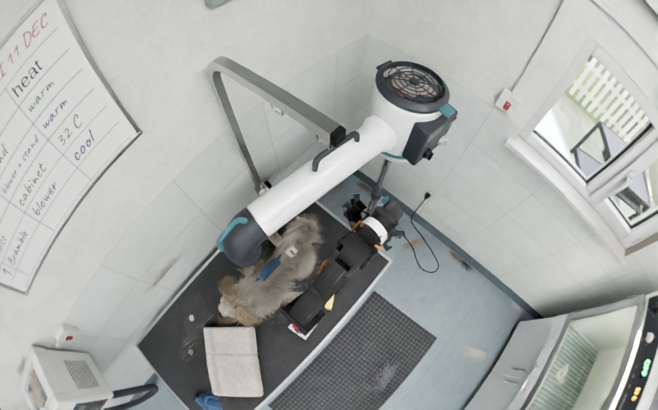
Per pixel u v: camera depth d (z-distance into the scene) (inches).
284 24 27.89
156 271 36.02
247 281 32.51
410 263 76.31
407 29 37.14
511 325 68.03
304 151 55.11
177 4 15.75
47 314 16.56
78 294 21.74
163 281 39.09
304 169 26.67
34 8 4.19
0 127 6.23
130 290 31.96
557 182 35.52
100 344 28.98
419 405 58.56
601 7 12.74
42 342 15.56
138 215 27.19
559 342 40.40
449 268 75.90
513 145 37.82
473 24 28.93
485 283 73.98
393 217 24.07
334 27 35.39
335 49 39.70
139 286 33.65
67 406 12.42
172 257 38.13
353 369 63.21
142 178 24.98
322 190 27.02
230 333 36.41
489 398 49.16
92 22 10.18
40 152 11.35
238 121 33.68
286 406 57.56
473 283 74.00
